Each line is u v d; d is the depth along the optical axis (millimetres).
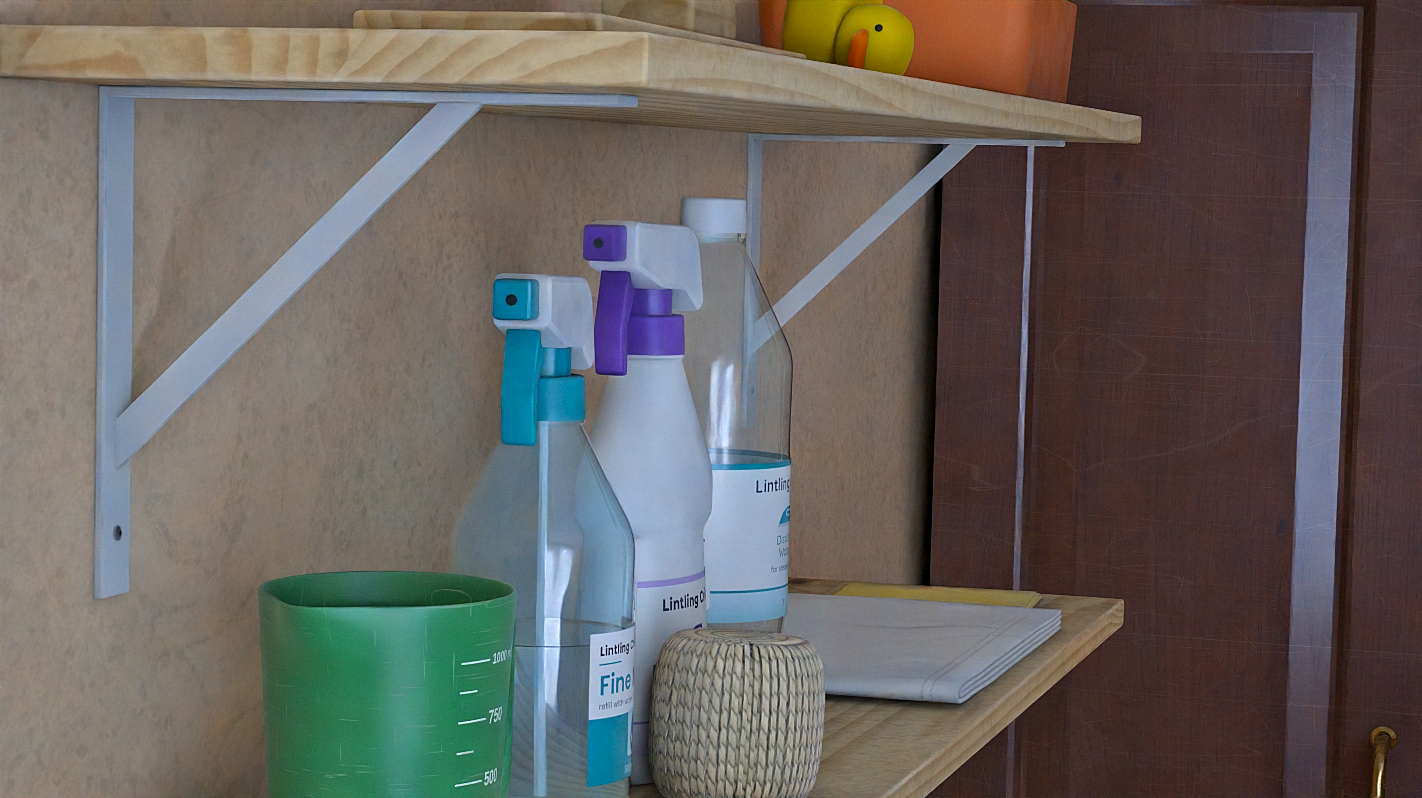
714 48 1018
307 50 982
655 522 1318
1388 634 2302
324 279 1294
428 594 1128
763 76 1078
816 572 2135
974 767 2405
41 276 1061
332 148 1296
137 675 1145
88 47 1006
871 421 2274
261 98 1075
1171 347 2338
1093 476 2363
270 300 1089
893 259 2319
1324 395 2310
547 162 1558
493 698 1068
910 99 1304
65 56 1008
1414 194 2275
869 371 2261
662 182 1747
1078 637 1799
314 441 1292
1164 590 2352
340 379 1316
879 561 2321
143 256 1134
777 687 1258
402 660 1041
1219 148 2317
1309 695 2328
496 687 1069
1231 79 2311
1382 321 2288
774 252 1988
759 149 1928
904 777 1361
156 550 1155
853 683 1553
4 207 1034
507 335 1181
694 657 1261
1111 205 2345
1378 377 2292
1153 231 2336
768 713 1257
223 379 1204
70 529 1089
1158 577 2353
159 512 1156
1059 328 2367
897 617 1786
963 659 1618
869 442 2271
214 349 1097
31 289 1054
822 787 1333
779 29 1770
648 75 951
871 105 1236
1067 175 2357
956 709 1538
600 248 1292
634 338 1334
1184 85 2322
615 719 1210
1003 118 1503
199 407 1185
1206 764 2351
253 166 1222
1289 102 2299
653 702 1280
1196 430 2337
